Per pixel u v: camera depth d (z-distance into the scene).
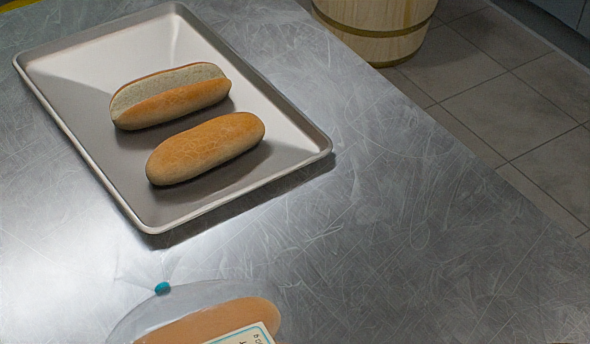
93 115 1.111
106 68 1.181
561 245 0.989
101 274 0.930
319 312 0.907
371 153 1.085
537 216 1.020
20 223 0.977
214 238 0.973
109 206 1.001
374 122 1.128
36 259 0.941
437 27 2.866
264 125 1.074
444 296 0.929
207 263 0.947
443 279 0.946
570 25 2.629
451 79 2.670
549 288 0.944
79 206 0.999
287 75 1.190
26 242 0.957
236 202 1.015
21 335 0.870
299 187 1.037
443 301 0.925
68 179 1.029
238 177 1.042
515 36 2.849
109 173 1.037
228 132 1.033
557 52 2.796
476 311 0.917
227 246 0.966
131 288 0.918
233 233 0.980
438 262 0.963
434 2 2.598
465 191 1.044
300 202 1.019
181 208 1.002
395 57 2.670
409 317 0.908
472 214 1.018
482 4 2.976
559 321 0.913
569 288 0.945
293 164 1.062
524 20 2.871
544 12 2.784
